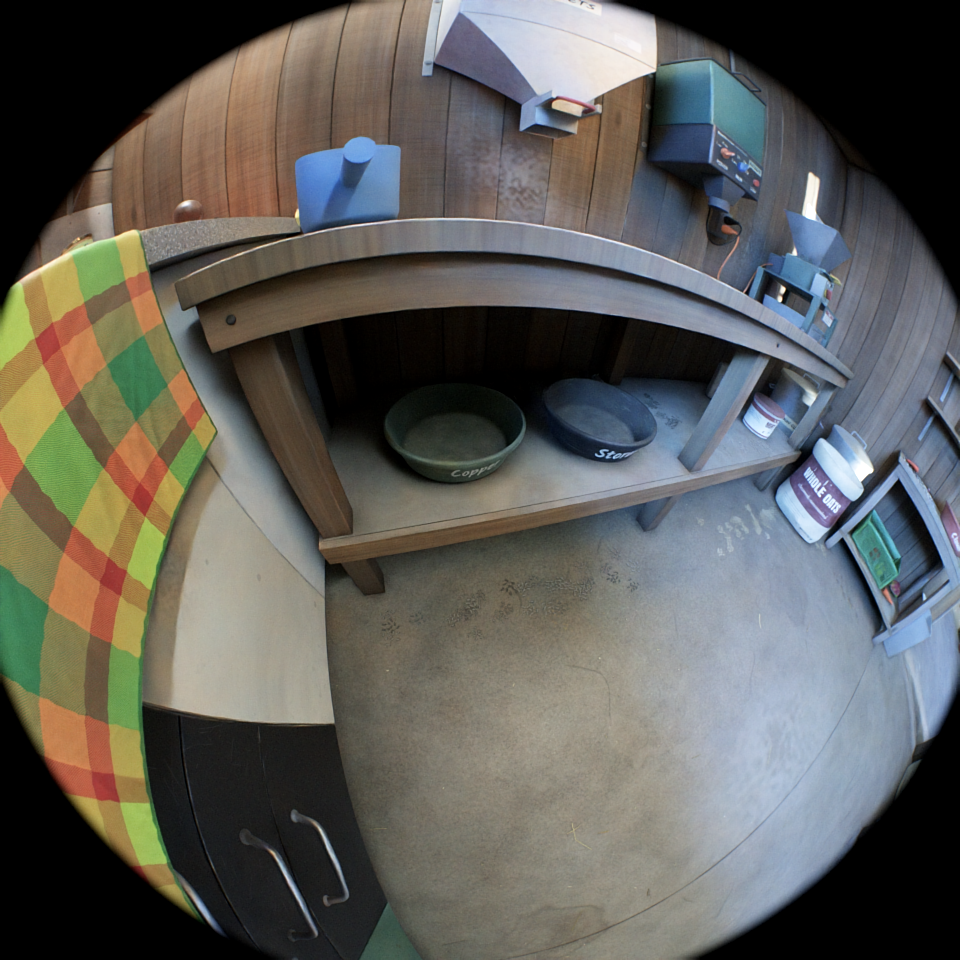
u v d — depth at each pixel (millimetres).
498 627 779
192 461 210
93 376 77
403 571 872
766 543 993
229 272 168
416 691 650
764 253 676
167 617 170
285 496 534
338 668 664
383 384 923
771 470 1130
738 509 1118
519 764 538
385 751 538
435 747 559
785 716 501
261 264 178
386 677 666
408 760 530
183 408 193
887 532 661
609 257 256
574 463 751
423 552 919
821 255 359
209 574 258
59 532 52
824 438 1162
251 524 384
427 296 272
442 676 682
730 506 1127
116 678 68
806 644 661
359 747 535
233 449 353
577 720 612
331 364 746
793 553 955
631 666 703
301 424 363
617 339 941
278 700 314
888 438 646
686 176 436
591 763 531
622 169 480
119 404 110
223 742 169
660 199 555
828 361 470
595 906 208
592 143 414
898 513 607
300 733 328
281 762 245
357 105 244
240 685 247
